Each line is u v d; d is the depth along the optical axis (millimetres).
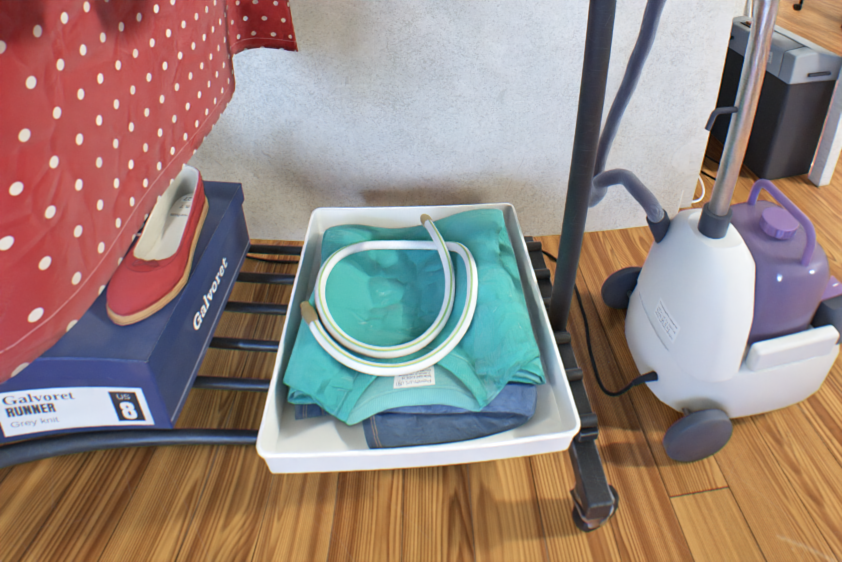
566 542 469
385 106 906
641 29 690
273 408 441
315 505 493
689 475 532
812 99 1142
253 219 948
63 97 272
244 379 500
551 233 1029
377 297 606
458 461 422
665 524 485
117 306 427
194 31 476
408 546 462
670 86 958
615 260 951
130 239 336
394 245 689
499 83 916
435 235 679
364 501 501
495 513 495
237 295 809
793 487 519
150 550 455
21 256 230
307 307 532
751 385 552
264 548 456
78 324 421
